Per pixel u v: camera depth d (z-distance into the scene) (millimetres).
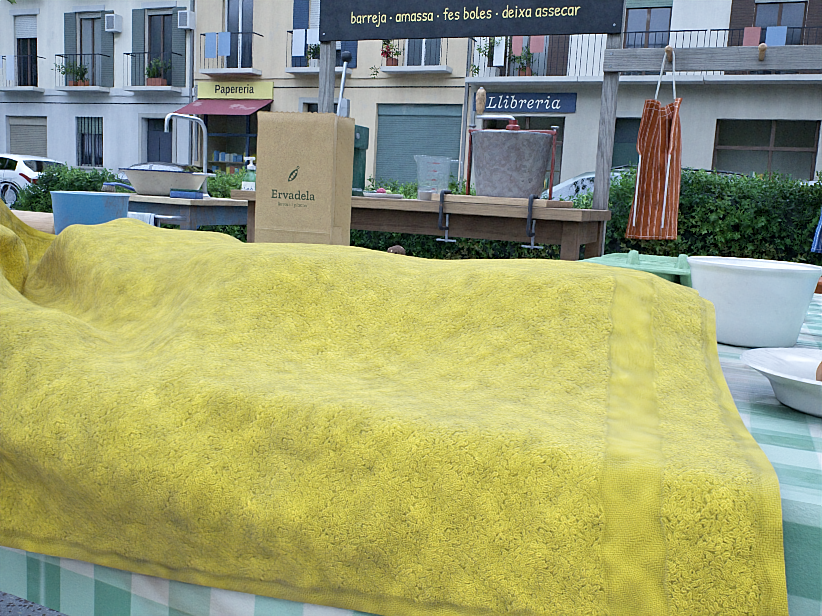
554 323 385
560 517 277
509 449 291
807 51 2248
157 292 465
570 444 288
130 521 343
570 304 392
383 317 417
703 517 255
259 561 327
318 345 400
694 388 356
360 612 321
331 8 2828
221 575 339
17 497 371
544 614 279
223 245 486
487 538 288
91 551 364
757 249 4427
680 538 257
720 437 306
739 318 541
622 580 266
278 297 418
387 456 306
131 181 2806
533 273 413
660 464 272
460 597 295
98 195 706
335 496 313
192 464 327
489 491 289
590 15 2479
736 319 542
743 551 249
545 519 279
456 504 293
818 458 304
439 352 390
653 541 261
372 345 403
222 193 5840
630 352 372
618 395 345
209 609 352
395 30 2741
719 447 289
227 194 5802
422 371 379
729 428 321
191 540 335
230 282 424
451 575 295
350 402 326
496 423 305
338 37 2830
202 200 2626
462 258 5179
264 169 1097
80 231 547
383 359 393
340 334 408
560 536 276
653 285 419
